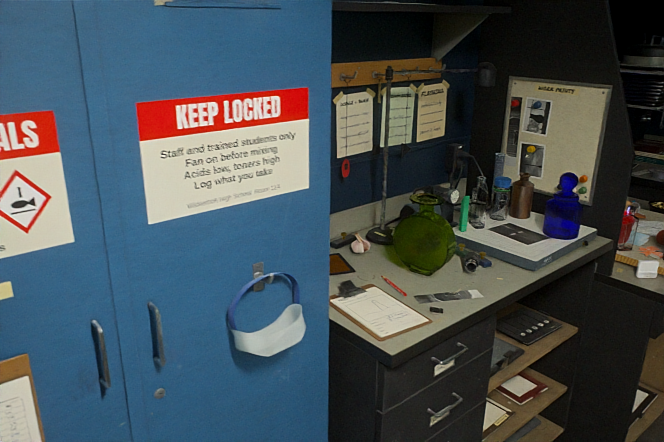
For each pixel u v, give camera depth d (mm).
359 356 1315
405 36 1865
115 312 944
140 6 843
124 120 873
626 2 2801
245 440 1229
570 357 2076
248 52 982
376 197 1982
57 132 814
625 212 2143
